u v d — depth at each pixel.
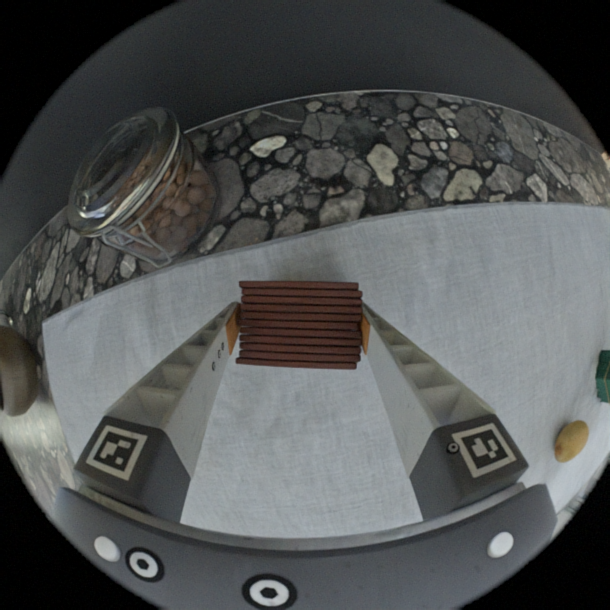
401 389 0.081
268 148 0.209
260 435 0.187
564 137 0.195
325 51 0.151
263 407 0.189
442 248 0.192
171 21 0.069
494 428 0.053
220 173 0.210
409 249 0.193
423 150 0.201
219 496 0.183
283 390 0.189
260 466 0.185
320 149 0.206
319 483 0.181
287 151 0.208
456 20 0.078
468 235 0.191
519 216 0.189
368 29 0.121
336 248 0.196
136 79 0.118
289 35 0.126
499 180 0.195
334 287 0.134
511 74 0.131
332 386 0.188
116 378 0.198
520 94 0.162
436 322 0.187
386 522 0.173
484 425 0.055
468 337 0.184
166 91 0.152
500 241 0.189
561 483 0.152
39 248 0.227
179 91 0.159
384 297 0.191
